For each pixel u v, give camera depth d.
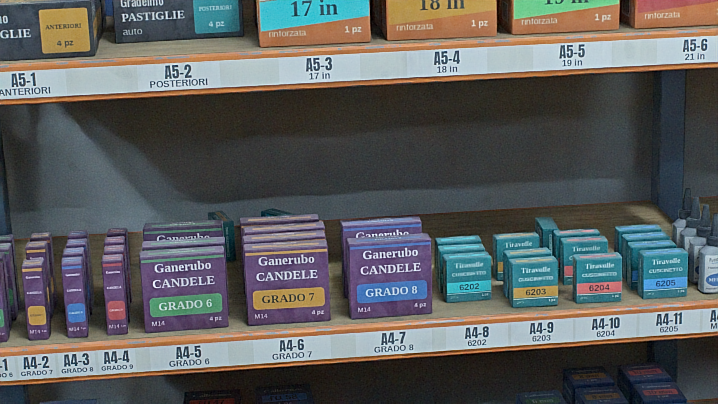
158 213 2.157
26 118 2.098
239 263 1.946
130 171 2.135
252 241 1.726
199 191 2.154
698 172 2.227
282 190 2.167
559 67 1.642
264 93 2.124
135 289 1.857
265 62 1.606
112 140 2.120
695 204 1.824
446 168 2.184
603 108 2.183
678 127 2.114
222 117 2.127
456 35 1.646
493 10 1.641
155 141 2.127
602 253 1.757
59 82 1.589
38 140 2.108
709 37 1.650
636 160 2.211
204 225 1.793
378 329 1.708
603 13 1.657
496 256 1.833
